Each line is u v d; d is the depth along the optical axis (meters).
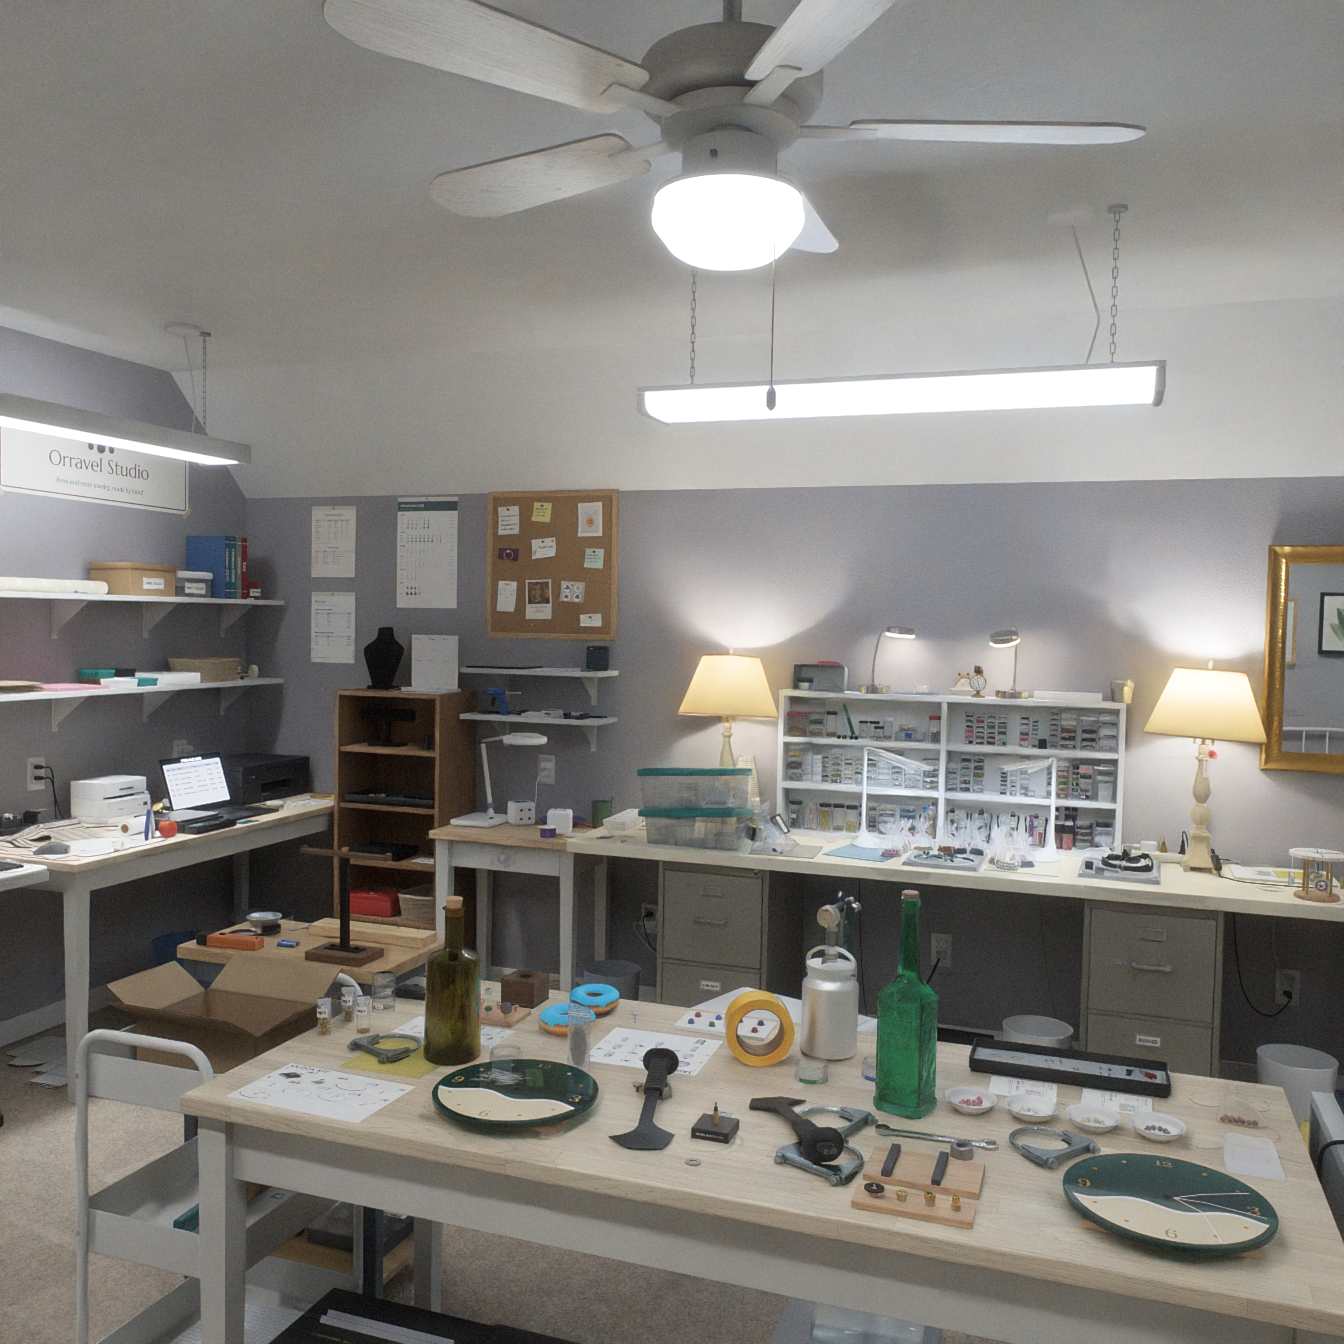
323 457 4.888
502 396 4.411
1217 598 3.916
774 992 4.015
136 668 4.638
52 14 1.911
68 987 3.636
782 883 4.068
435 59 1.430
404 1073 1.935
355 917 4.747
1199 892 3.476
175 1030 2.160
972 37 1.930
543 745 4.759
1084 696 3.965
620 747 4.648
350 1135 1.729
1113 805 3.932
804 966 4.432
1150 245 2.959
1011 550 4.128
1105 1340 1.421
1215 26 1.881
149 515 4.675
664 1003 4.035
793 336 3.913
